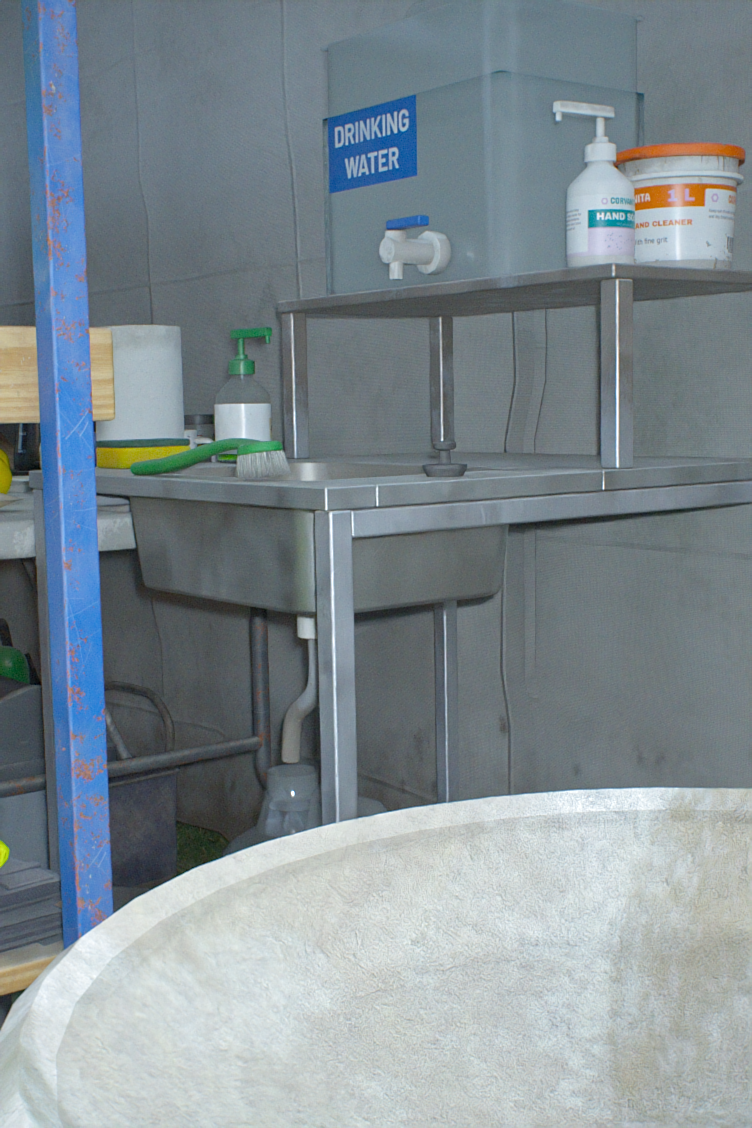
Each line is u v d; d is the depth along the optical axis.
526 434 2.043
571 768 2.032
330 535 1.254
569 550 1.989
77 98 1.060
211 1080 0.457
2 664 3.012
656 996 0.562
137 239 2.851
